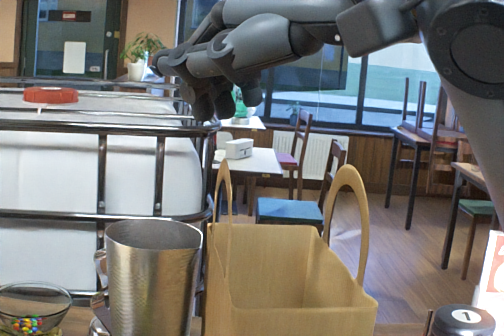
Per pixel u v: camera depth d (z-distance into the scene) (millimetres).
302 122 6019
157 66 374
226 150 3404
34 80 2528
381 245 4441
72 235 1494
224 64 338
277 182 5943
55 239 1488
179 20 5750
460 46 190
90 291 1505
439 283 3745
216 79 415
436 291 3611
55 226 1481
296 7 308
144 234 825
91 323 924
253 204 5285
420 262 4121
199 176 1606
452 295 3555
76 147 1485
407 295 3531
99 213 1469
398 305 3380
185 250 721
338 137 5783
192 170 1569
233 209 5030
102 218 1464
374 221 5055
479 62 191
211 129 1508
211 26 358
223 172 638
